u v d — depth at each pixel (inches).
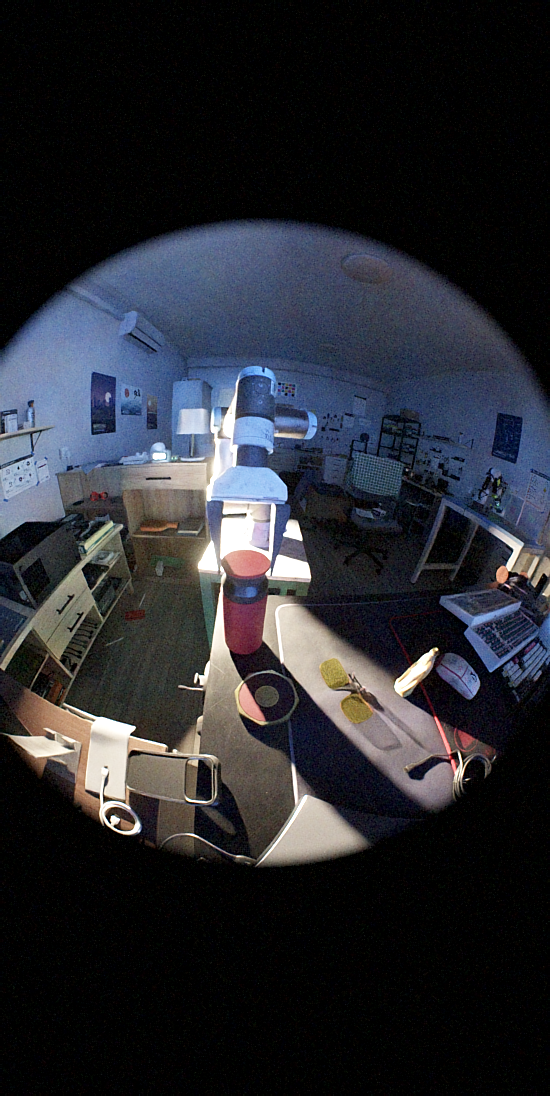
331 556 84.80
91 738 7.56
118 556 48.62
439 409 92.94
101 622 39.57
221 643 15.40
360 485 81.41
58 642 24.25
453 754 5.79
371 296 38.55
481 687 9.49
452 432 86.93
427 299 26.66
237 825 4.43
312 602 20.15
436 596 20.76
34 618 19.50
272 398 11.07
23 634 16.66
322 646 15.52
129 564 60.47
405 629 16.54
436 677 11.67
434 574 76.53
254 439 10.82
